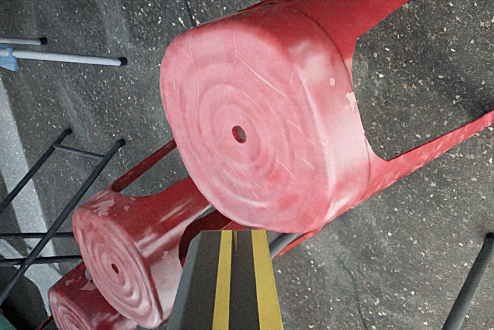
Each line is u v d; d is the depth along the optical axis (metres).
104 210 0.838
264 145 0.506
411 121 0.923
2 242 3.022
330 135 0.456
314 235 1.216
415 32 0.851
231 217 0.590
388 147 0.978
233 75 0.497
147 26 1.307
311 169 0.480
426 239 1.008
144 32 1.325
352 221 1.118
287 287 1.370
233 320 0.059
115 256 0.857
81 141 1.814
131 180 1.049
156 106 1.425
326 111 0.453
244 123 0.516
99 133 1.704
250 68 0.477
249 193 0.555
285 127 0.479
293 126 0.471
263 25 0.455
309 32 0.469
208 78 0.522
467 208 0.921
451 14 0.801
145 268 0.798
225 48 0.489
